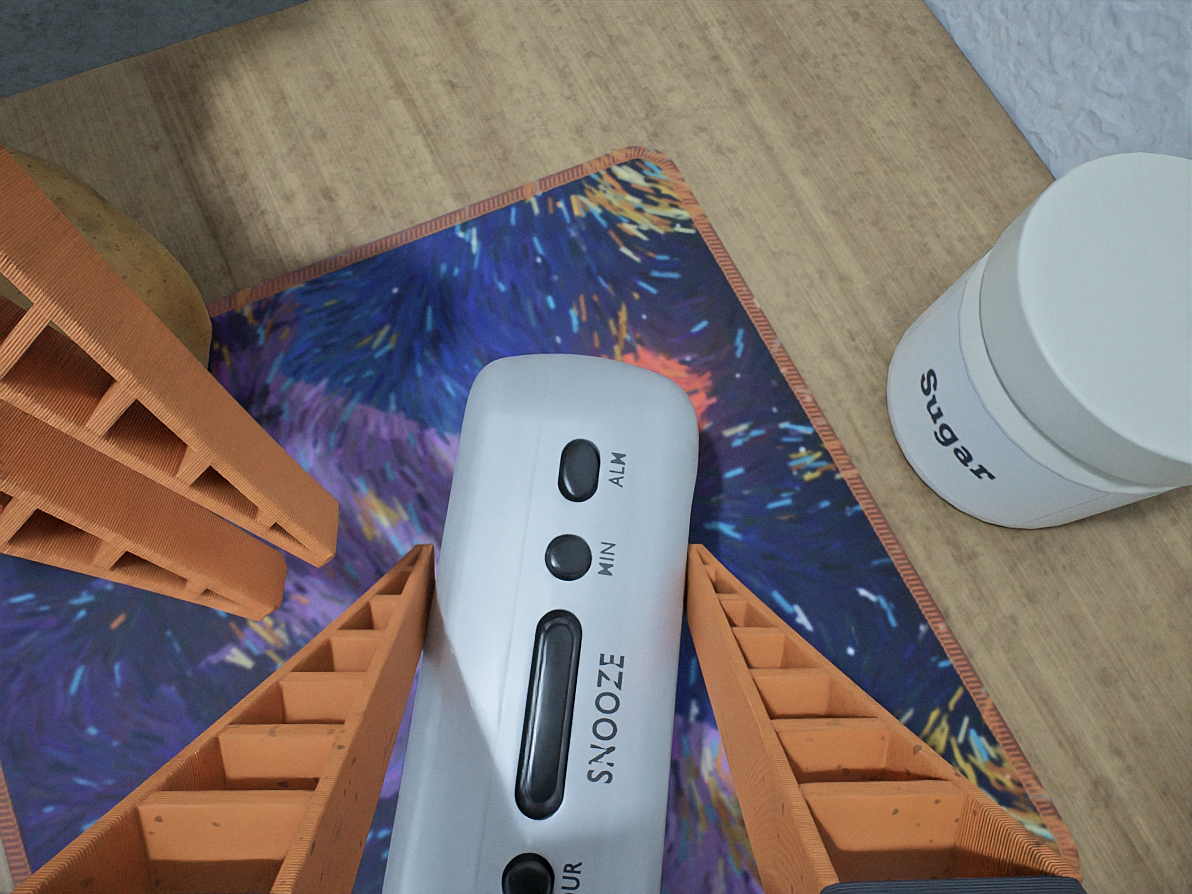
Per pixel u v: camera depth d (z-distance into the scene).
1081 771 0.207
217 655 0.199
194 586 0.128
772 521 0.220
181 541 0.128
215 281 0.231
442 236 0.239
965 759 0.204
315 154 0.246
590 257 0.240
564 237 0.241
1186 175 0.178
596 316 0.234
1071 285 0.167
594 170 0.249
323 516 0.134
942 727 0.206
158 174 0.240
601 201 0.246
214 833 0.095
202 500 0.119
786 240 0.249
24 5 0.329
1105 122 0.243
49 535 0.121
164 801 0.094
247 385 0.220
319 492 0.138
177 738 0.193
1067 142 0.258
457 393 0.224
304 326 0.227
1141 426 0.159
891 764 0.111
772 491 0.222
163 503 0.131
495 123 0.254
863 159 0.260
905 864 0.101
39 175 0.170
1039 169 0.264
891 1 0.281
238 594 0.131
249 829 0.095
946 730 0.206
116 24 0.355
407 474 0.216
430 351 0.227
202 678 0.197
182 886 0.097
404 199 0.243
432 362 0.226
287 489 0.129
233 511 0.122
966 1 0.271
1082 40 0.239
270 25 0.259
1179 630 0.220
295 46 0.257
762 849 0.107
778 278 0.244
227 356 0.222
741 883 0.192
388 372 0.224
